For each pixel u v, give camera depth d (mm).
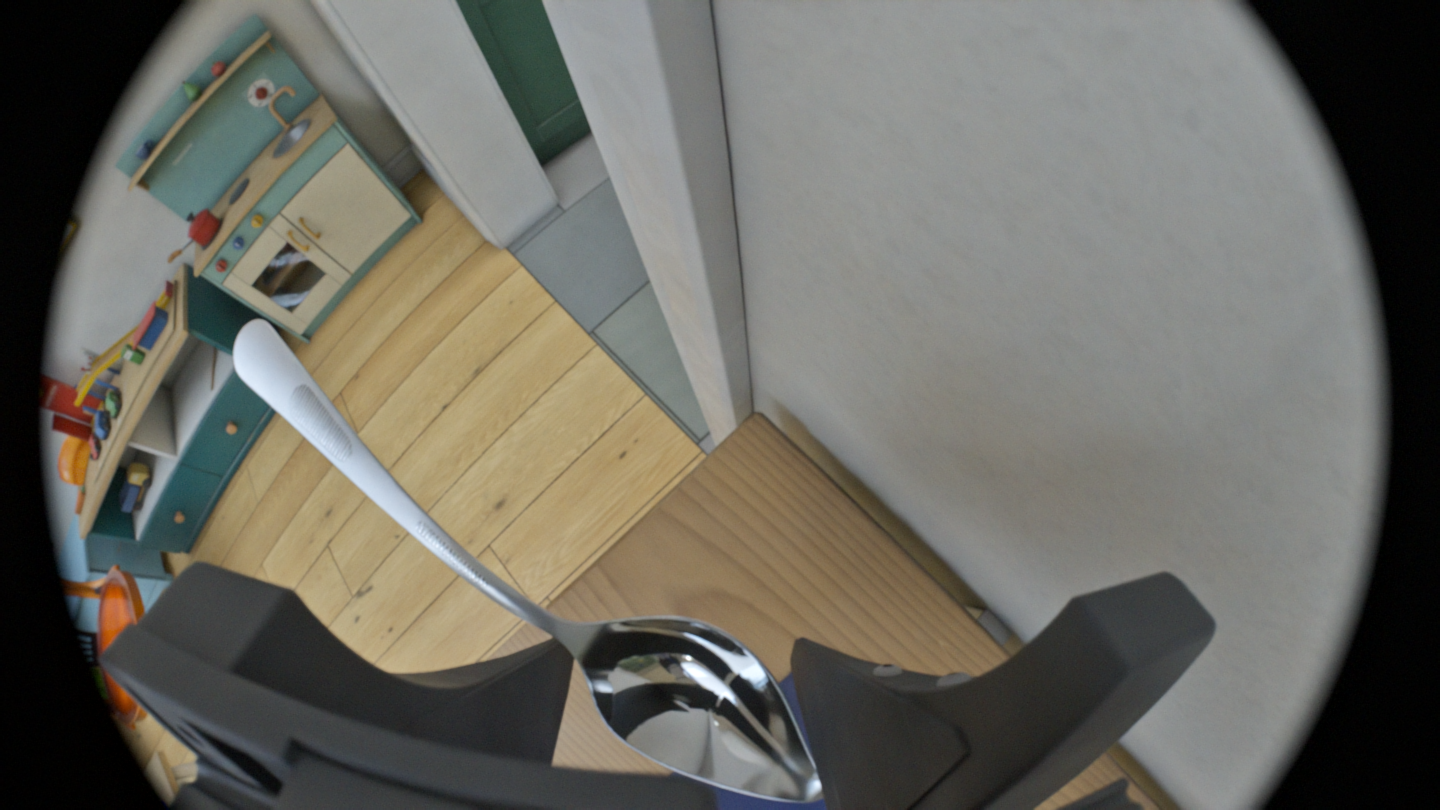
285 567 1110
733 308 236
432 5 637
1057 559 160
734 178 156
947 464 190
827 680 105
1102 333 81
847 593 269
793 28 83
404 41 659
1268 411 50
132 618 616
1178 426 74
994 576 231
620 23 88
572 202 1369
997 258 94
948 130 78
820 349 211
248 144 890
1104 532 122
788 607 270
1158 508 93
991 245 92
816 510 285
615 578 284
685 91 111
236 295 984
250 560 1129
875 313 154
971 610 304
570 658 132
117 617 628
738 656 132
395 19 605
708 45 102
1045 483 137
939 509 233
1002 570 217
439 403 1210
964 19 55
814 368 233
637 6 82
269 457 1235
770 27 87
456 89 843
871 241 127
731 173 155
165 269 885
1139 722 177
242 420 1168
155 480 977
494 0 829
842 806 85
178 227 855
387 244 1395
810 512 285
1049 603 192
